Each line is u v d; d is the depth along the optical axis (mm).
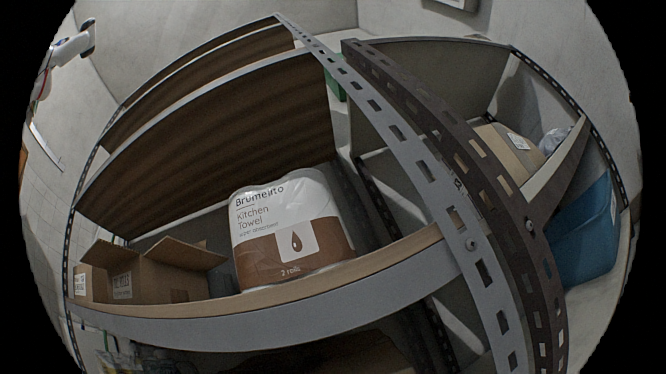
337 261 286
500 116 694
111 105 991
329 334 105
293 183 365
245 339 104
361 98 218
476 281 103
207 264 317
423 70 454
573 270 177
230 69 646
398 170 673
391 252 131
